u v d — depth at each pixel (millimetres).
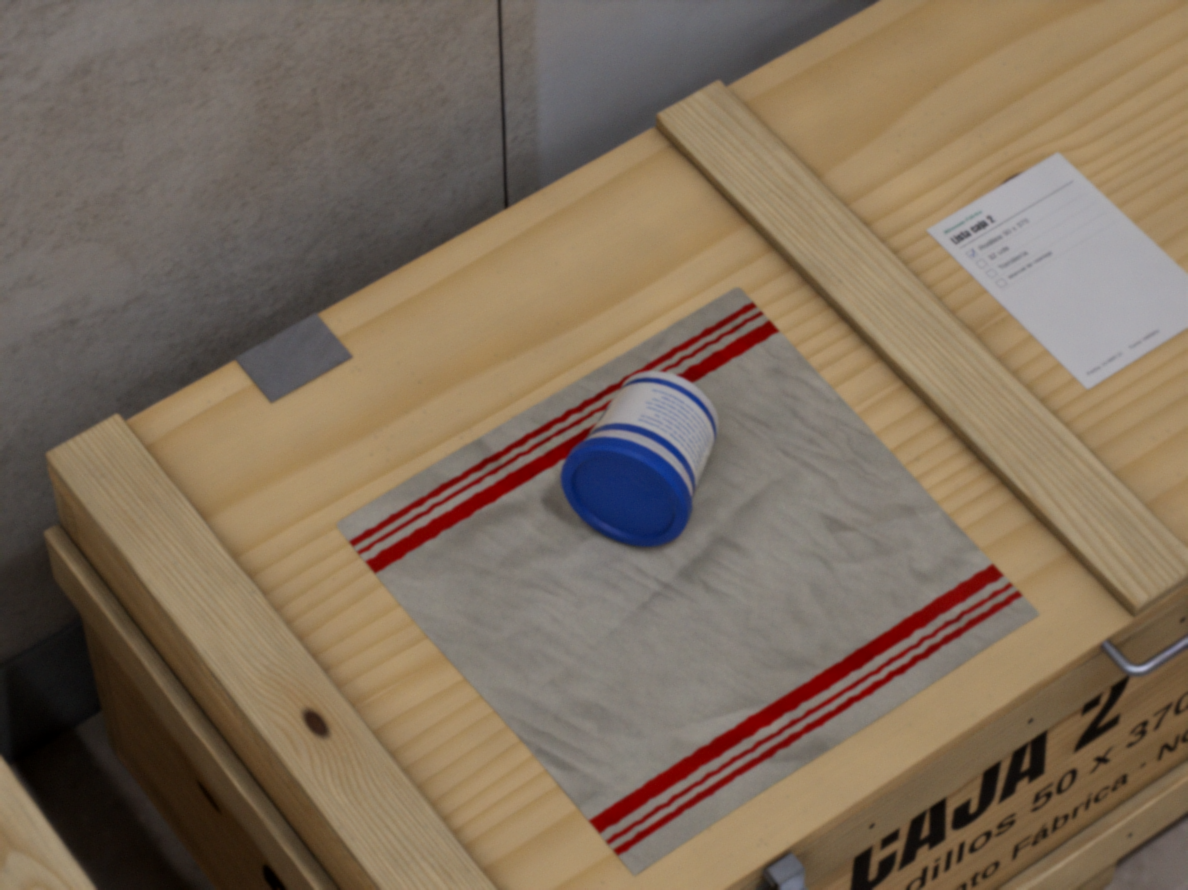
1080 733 2811
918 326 2821
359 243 2991
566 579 2692
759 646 2654
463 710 2622
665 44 3074
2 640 3065
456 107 2943
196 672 2675
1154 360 2819
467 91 2938
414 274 2878
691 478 2667
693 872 2537
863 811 2593
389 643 2659
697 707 2622
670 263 2883
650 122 3144
